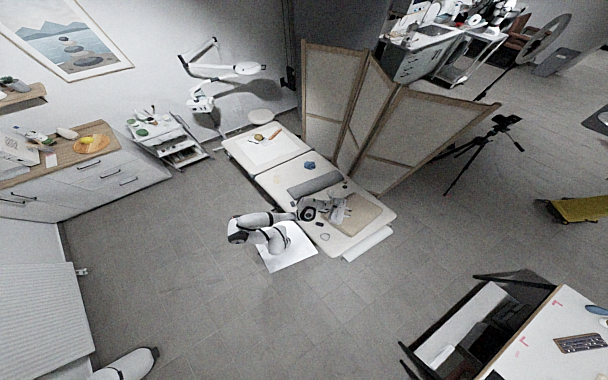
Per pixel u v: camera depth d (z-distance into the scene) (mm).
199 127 2623
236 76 1875
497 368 1034
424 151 1327
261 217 1021
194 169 2664
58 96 1625
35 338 1313
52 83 1542
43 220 2046
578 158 2691
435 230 2166
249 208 2337
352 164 1854
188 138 2369
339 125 1888
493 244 2077
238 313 1771
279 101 2984
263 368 1570
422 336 1668
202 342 1662
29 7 1203
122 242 2134
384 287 1870
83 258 2047
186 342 1664
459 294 1832
